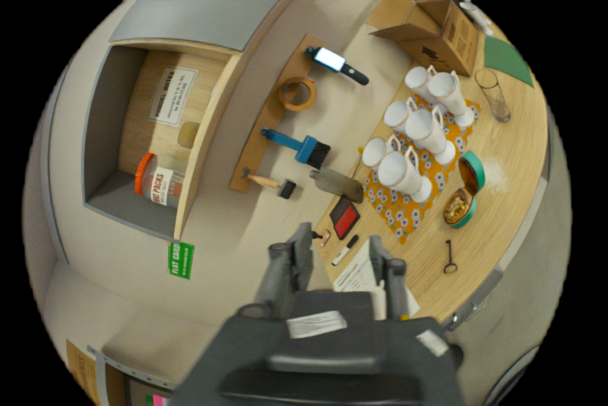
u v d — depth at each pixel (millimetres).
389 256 192
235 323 87
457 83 263
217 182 719
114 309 874
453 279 323
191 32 222
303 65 522
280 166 734
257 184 756
